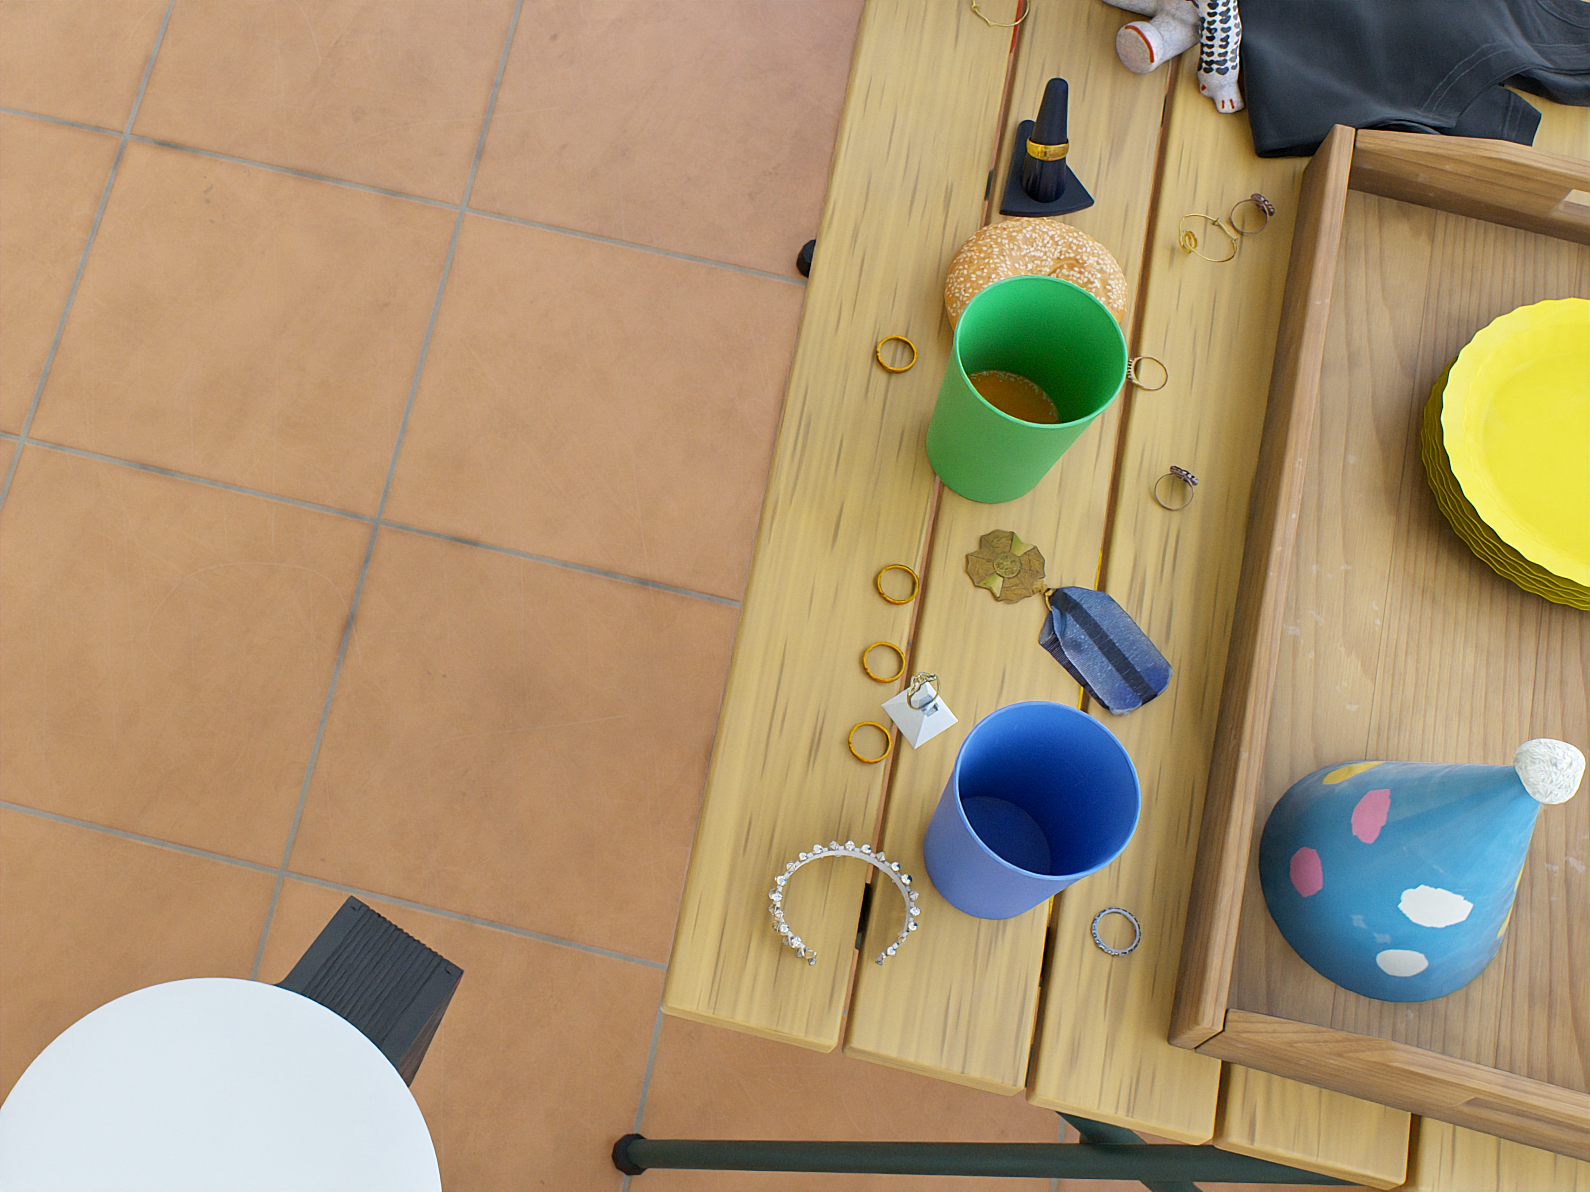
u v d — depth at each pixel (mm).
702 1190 1745
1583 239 1197
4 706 1891
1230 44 1220
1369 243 1200
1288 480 1110
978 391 1148
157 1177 1324
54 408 1995
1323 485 1148
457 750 1877
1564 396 1140
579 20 2148
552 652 1910
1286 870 1056
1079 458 1163
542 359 2013
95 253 2053
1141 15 1265
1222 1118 1044
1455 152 1166
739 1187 1746
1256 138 1223
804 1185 1746
